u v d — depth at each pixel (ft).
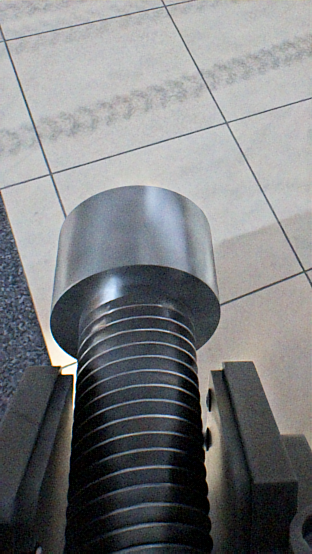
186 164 5.053
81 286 0.380
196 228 0.426
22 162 4.854
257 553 0.256
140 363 0.350
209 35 5.856
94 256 0.385
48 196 4.728
